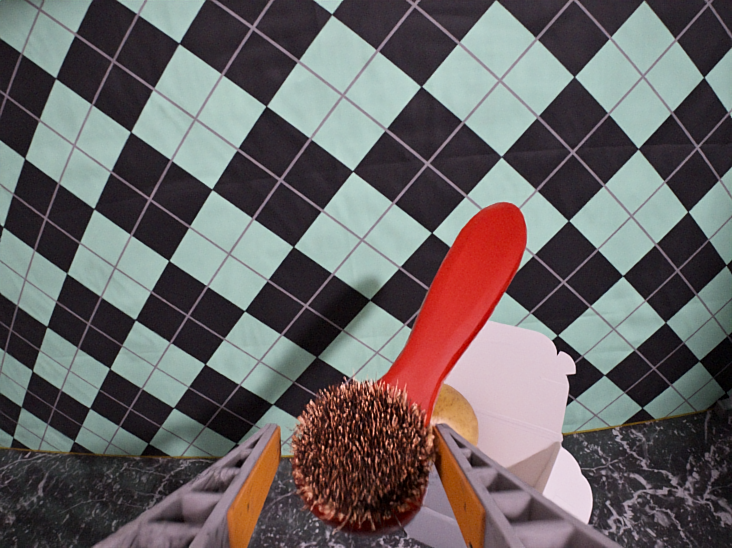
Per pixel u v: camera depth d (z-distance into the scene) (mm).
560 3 300
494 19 309
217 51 324
